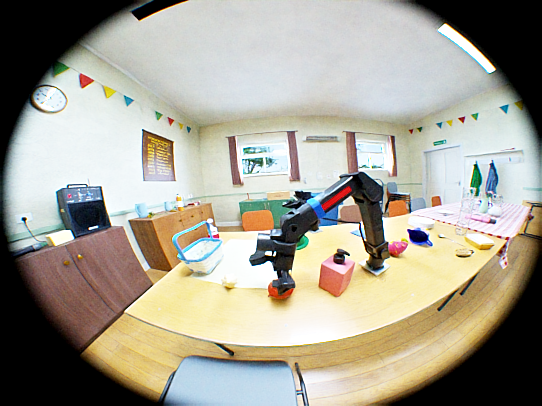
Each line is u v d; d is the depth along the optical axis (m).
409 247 0.423
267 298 0.295
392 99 1.534
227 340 0.154
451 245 0.318
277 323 0.207
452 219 0.547
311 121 2.504
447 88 0.733
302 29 0.523
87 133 0.493
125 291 0.508
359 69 1.015
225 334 0.170
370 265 0.362
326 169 2.695
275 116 2.489
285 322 0.209
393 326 0.367
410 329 0.297
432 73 0.622
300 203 0.632
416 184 2.538
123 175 0.960
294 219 0.283
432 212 0.782
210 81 1.228
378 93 1.463
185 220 1.490
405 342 0.233
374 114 2.225
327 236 0.705
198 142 2.535
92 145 0.572
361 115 2.360
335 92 1.635
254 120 2.507
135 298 0.554
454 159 1.450
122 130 0.853
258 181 2.748
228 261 0.504
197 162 2.532
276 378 0.121
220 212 2.874
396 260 0.366
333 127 2.521
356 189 0.286
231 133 2.559
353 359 0.246
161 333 0.371
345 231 0.744
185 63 0.799
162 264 1.072
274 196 2.409
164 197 1.602
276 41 0.691
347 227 0.807
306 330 0.180
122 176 0.948
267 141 2.607
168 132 1.607
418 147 2.256
